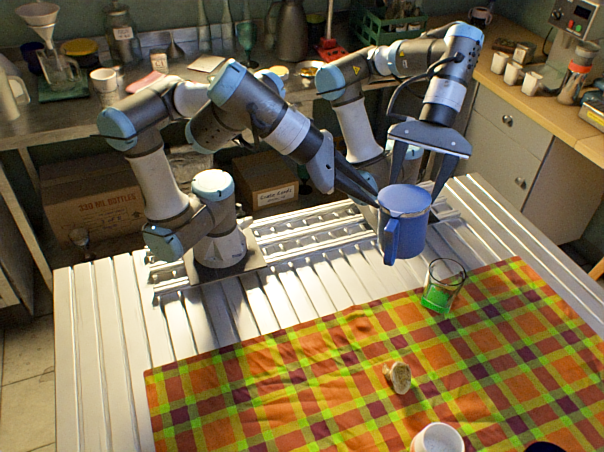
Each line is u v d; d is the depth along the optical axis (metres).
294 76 1.953
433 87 0.820
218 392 0.933
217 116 0.679
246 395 0.930
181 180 2.225
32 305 2.114
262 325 1.050
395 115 0.857
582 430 0.901
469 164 2.346
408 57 0.872
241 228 1.170
